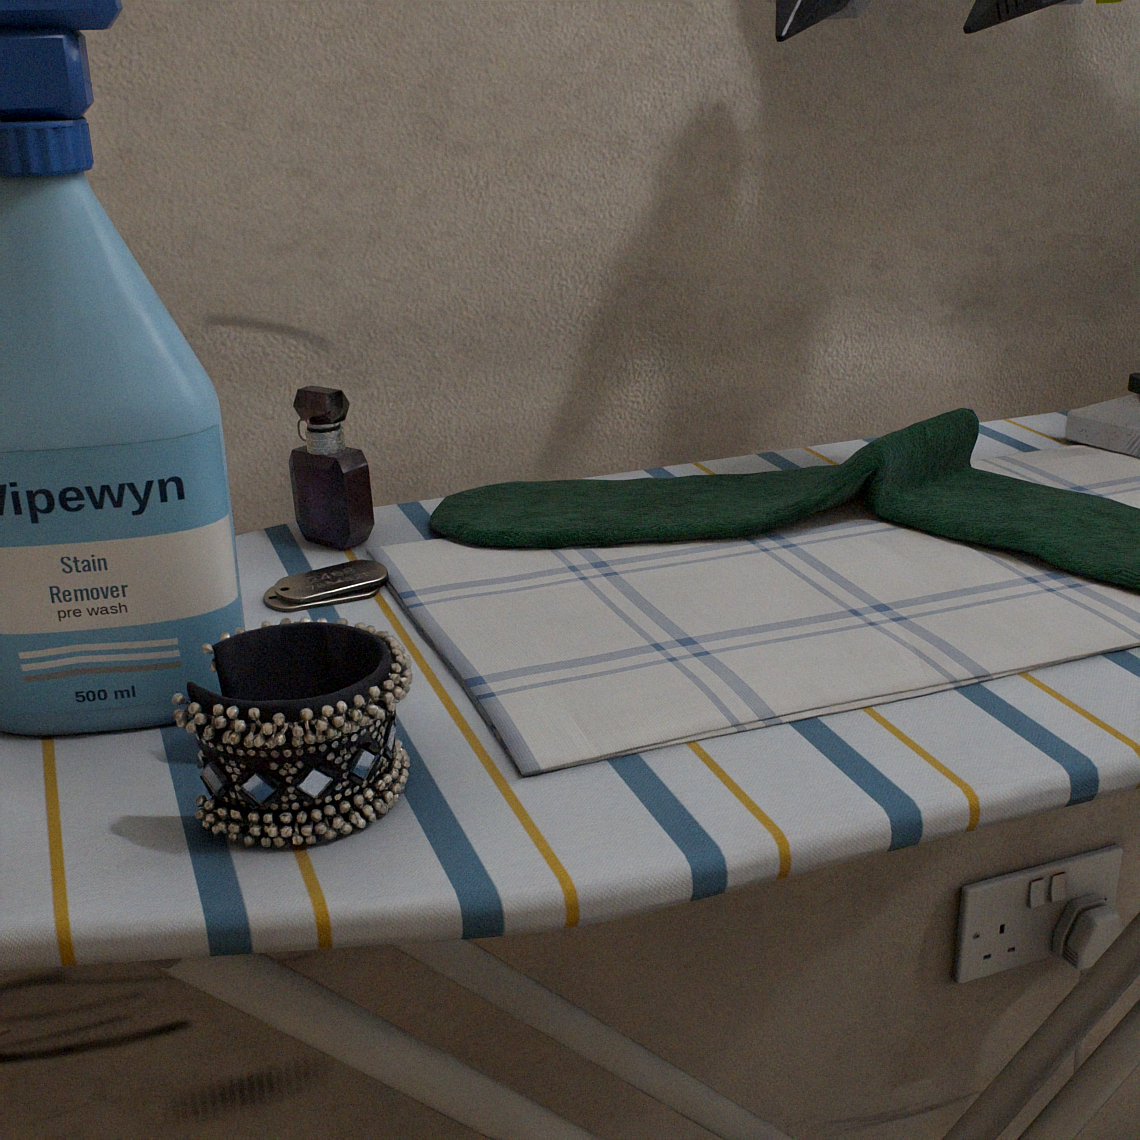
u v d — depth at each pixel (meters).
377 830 0.435
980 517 0.655
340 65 0.674
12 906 0.401
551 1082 0.947
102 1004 0.800
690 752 0.477
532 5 0.698
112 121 0.645
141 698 0.491
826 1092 1.053
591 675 0.526
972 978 1.056
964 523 0.649
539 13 0.700
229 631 0.498
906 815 0.442
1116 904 1.103
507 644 0.551
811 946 0.994
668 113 0.743
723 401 0.816
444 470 0.766
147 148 0.655
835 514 0.686
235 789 0.424
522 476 0.784
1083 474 0.737
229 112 0.663
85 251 0.444
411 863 0.418
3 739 0.493
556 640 0.556
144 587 0.476
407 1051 0.537
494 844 0.427
